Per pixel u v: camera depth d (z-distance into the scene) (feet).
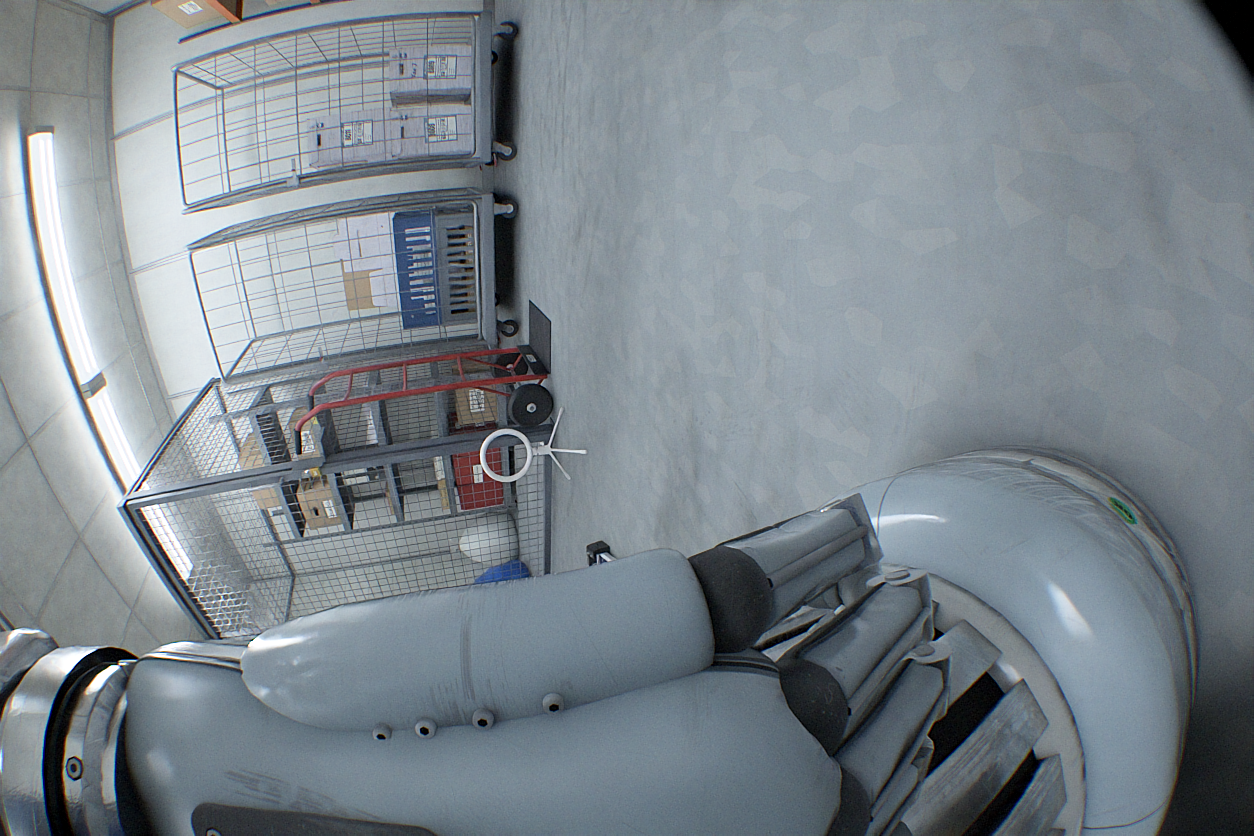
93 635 4.894
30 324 3.756
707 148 2.132
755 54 1.495
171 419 8.750
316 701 0.175
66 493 4.812
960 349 1.114
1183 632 0.247
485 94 5.274
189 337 7.948
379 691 0.174
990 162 0.755
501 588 0.203
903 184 1.120
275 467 5.722
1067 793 0.293
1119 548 0.392
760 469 2.376
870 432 1.599
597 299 4.232
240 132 5.937
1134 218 0.360
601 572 0.198
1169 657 0.225
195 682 0.176
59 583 4.317
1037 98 0.475
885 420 1.512
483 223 6.447
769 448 2.274
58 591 4.254
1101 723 0.294
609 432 4.539
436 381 8.827
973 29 0.523
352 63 5.887
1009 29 0.406
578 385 5.243
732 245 2.200
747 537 0.241
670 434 3.334
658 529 3.782
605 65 2.898
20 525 3.599
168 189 5.957
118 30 3.086
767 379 2.191
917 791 0.239
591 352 4.650
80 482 5.229
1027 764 0.391
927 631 0.265
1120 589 0.337
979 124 0.722
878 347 1.473
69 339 4.673
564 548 7.170
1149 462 0.493
